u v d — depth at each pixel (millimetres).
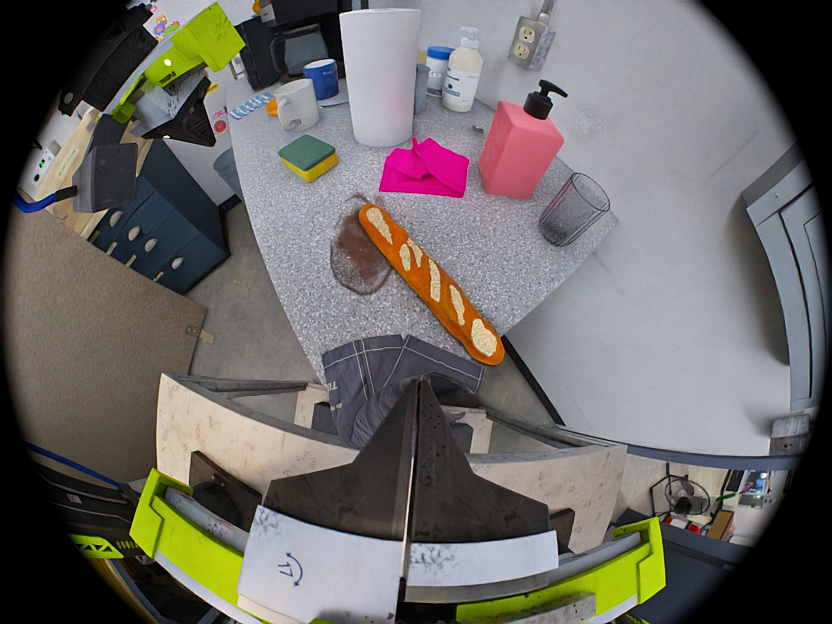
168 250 781
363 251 276
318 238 280
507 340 1082
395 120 297
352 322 250
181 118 63
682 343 296
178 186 726
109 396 387
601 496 233
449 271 276
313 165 288
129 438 456
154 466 578
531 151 234
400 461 57
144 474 482
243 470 226
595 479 245
